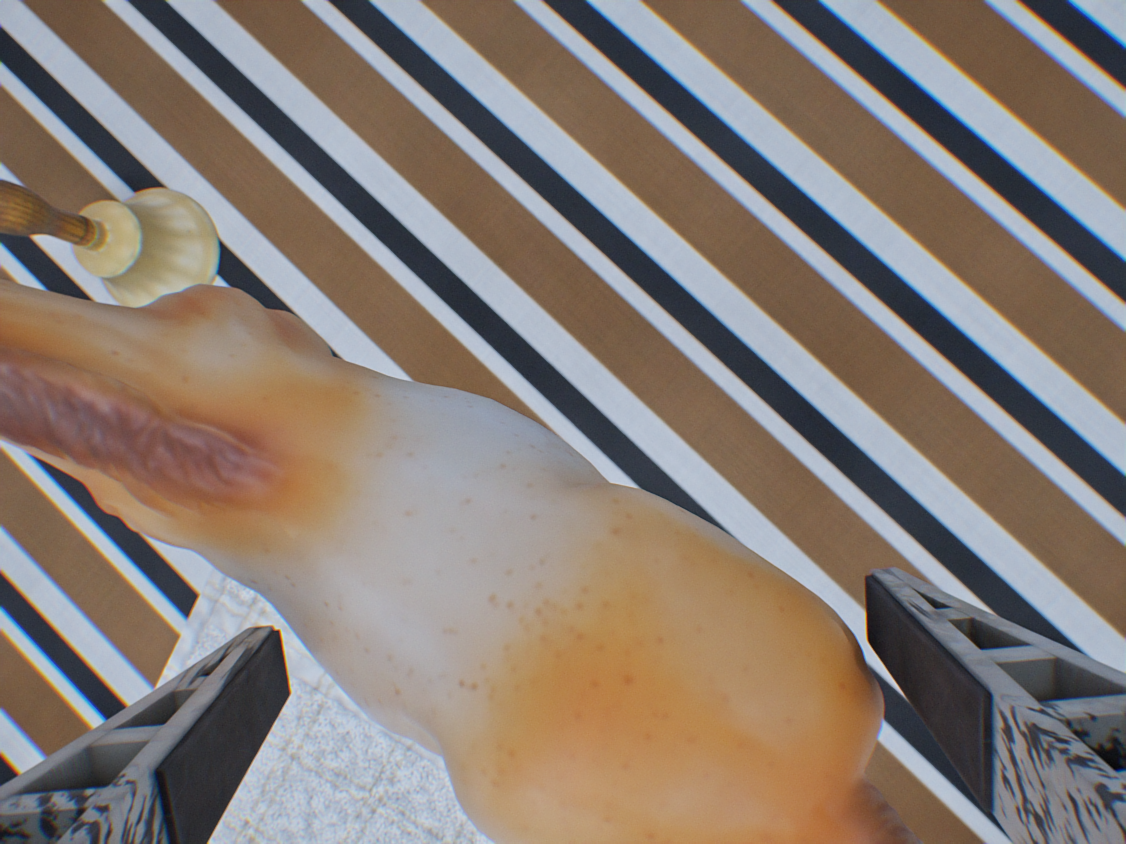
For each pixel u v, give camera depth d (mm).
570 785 104
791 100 508
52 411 108
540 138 527
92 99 566
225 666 118
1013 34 492
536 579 109
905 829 118
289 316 159
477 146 533
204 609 550
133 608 561
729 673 107
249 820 546
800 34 508
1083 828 78
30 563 570
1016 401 491
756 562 118
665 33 518
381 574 115
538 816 106
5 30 575
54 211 457
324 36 546
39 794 90
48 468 569
